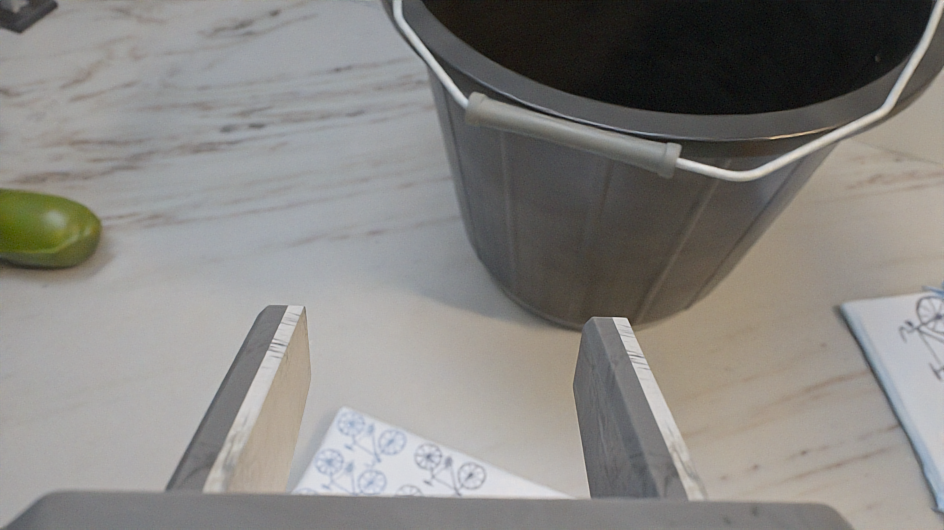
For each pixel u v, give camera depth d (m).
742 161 0.341
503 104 0.306
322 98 0.707
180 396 0.507
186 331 0.540
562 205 0.393
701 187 0.358
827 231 0.616
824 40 0.477
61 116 0.681
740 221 0.405
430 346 0.537
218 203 0.619
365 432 0.478
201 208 0.615
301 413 0.139
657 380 0.524
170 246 0.589
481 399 0.511
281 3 0.804
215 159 0.651
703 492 0.096
